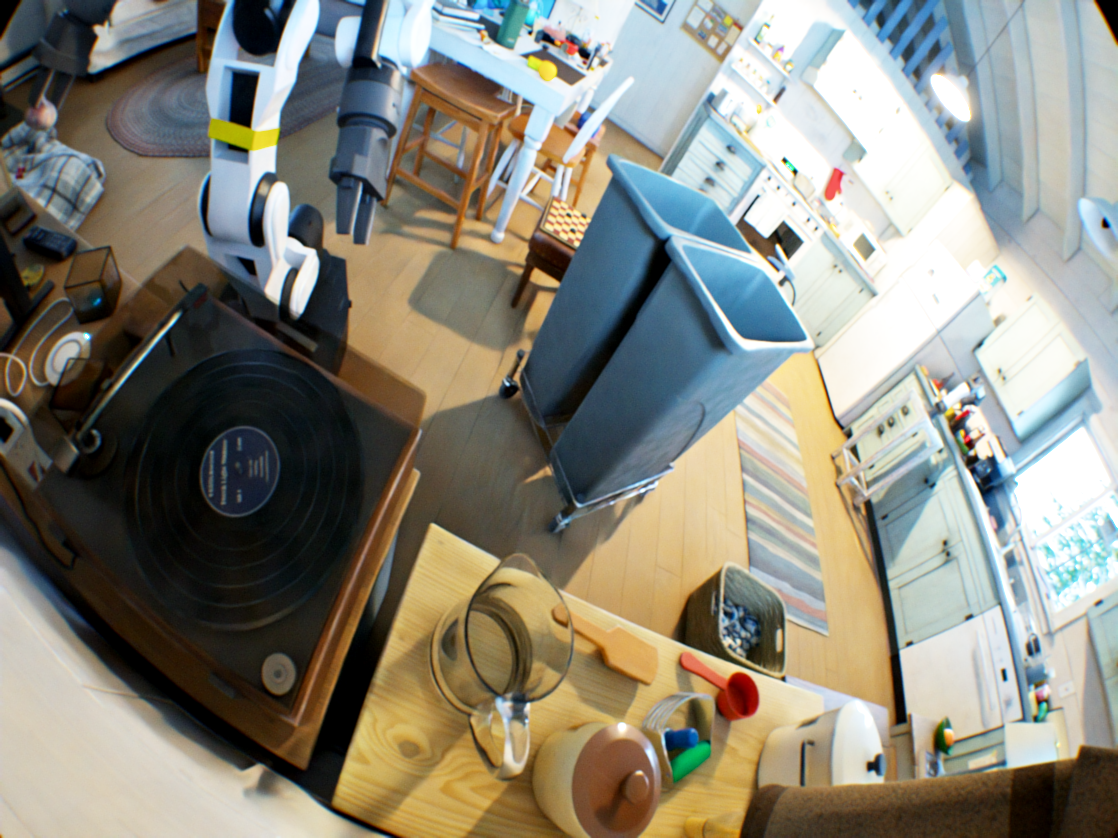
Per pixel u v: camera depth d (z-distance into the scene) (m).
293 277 0.937
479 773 0.414
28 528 0.249
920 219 2.685
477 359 1.570
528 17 2.018
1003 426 2.025
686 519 1.703
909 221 2.752
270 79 0.488
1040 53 1.055
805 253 3.130
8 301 0.260
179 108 1.379
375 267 1.541
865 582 2.280
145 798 0.118
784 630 1.376
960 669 1.501
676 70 3.723
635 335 0.939
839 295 3.269
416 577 0.494
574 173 2.896
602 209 0.957
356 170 0.410
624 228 0.903
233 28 0.421
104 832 0.070
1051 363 1.517
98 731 0.130
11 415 0.252
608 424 1.065
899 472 2.321
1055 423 1.561
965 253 2.432
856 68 2.158
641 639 0.569
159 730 0.213
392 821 0.344
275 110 0.563
